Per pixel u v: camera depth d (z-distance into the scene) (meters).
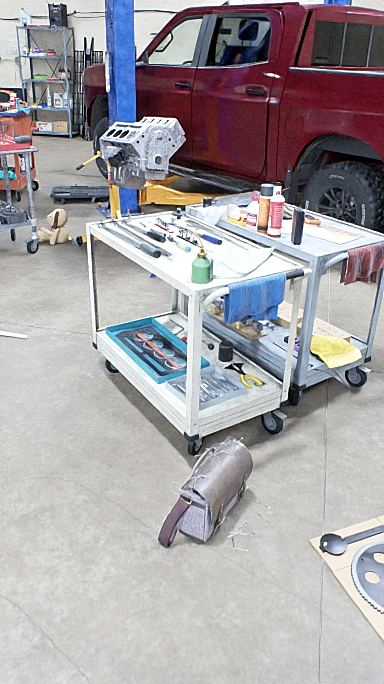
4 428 2.706
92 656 1.707
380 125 4.278
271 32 5.004
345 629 1.809
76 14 10.389
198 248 2.535
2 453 2.541
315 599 1.907
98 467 2.476
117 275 4.530
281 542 2.126
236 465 2.172
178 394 2.515
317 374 2.822
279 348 2.976
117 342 2.946
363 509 2.290
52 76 11.007
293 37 4.824
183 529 2.130
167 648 1.737
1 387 3.025
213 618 1.834
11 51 10.945
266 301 2.147
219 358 2.837
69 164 8.613
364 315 3.973
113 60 5.439
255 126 5.271
